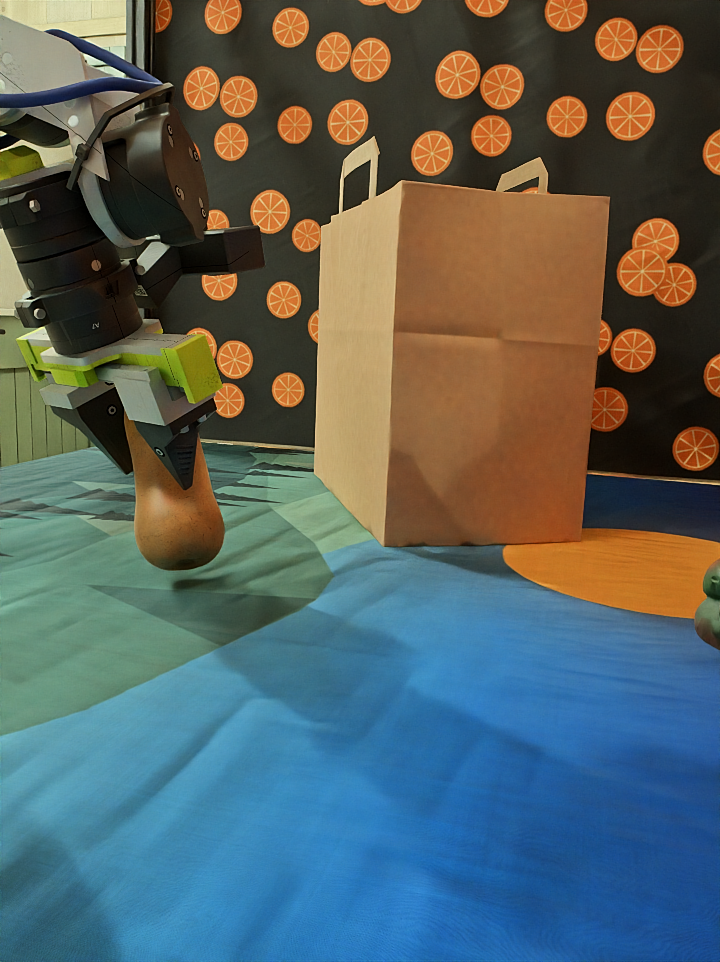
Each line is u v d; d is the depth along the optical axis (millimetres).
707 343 961
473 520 643
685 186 935
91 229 442
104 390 531
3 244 2831
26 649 409
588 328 639
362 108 1021
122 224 426
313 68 1034
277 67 1044
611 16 927
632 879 251
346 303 746
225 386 1141
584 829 277
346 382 739
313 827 273
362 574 561
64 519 680
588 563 611
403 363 608
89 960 209
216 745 324
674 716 364
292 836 267
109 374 463
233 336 1126
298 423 1126
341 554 609
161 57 1090
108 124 433
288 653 420
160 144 402
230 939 220
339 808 284
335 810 283
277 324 1107
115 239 432
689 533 720
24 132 436
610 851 265
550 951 220
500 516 648
